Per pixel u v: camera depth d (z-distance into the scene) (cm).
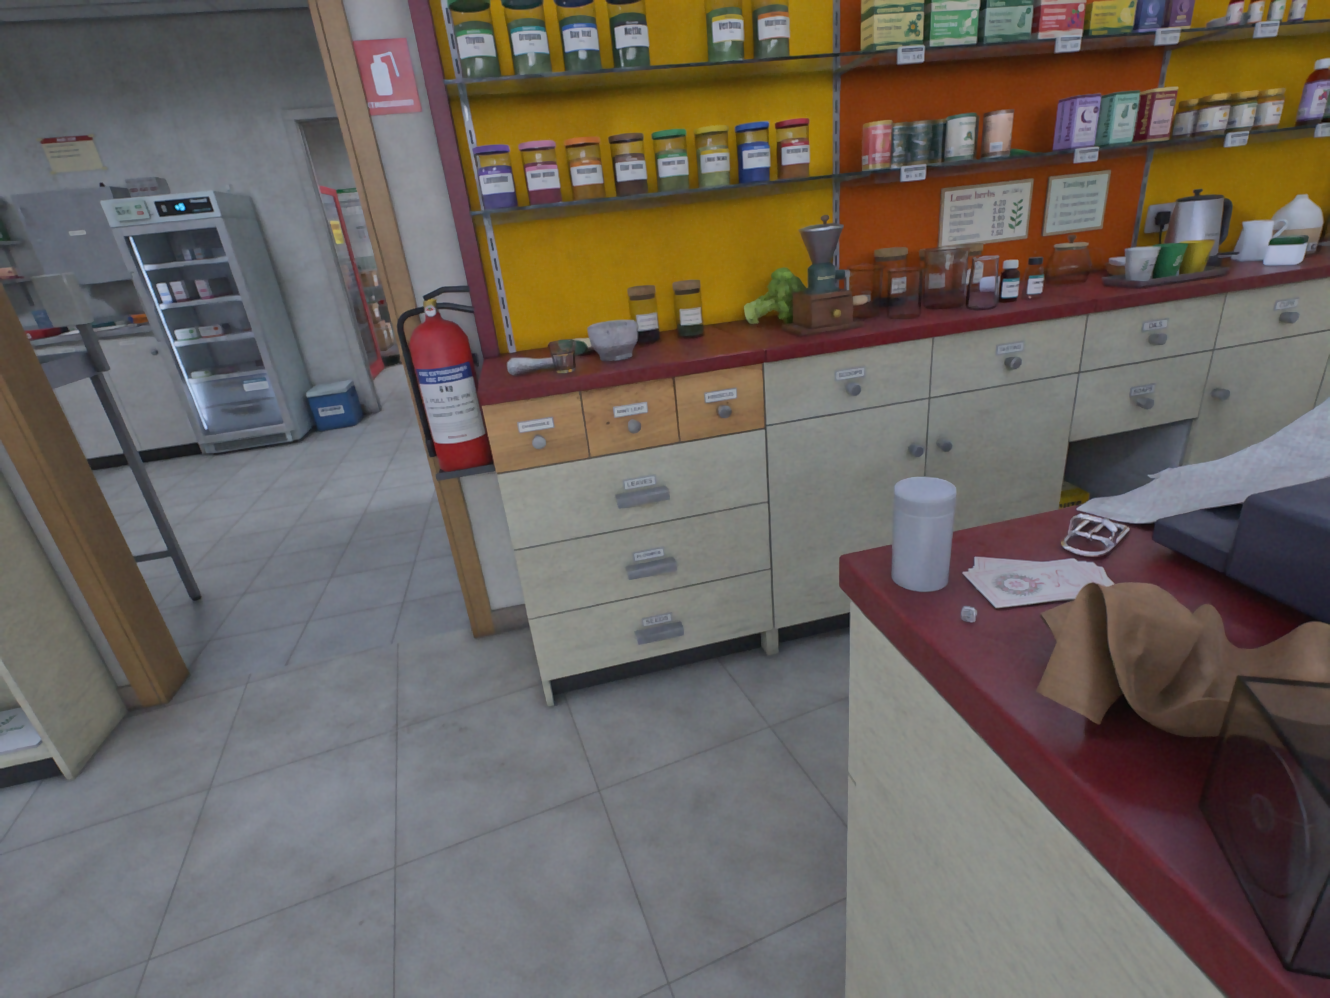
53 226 413.2
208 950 124.3
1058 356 171.6
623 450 153.9
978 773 40.8
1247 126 186.4
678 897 124.6
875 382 162.3
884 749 53.7
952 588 49.3
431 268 171.1
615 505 158.7
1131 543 52.6
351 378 510.3
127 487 404.7
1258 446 54.9
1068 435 181.8
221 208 402.5
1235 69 198.5
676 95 167.1
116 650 187.9
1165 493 56.4
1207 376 185.5
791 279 173.5
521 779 155.5
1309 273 177.6
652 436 154.3
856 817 62.6
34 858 148.6
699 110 169.5
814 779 146.8
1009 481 183.1
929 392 167.2
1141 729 35.1
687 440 156.7
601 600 167.5
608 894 126.6
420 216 166.2
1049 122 191.5
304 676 202.7
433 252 169.9
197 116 430.5
